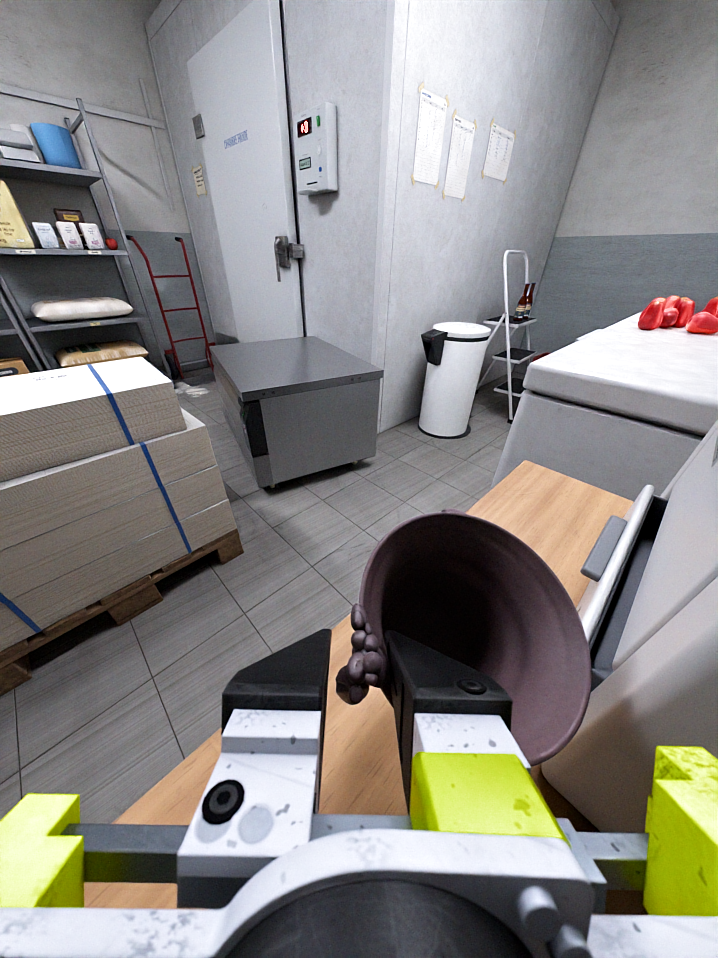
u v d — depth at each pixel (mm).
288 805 63
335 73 1414
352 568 1280
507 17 1516
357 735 228
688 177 2183
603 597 233
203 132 2116
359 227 1632
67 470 793
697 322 936
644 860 67
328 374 1492
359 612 131
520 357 2284
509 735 76
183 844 56
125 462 880
